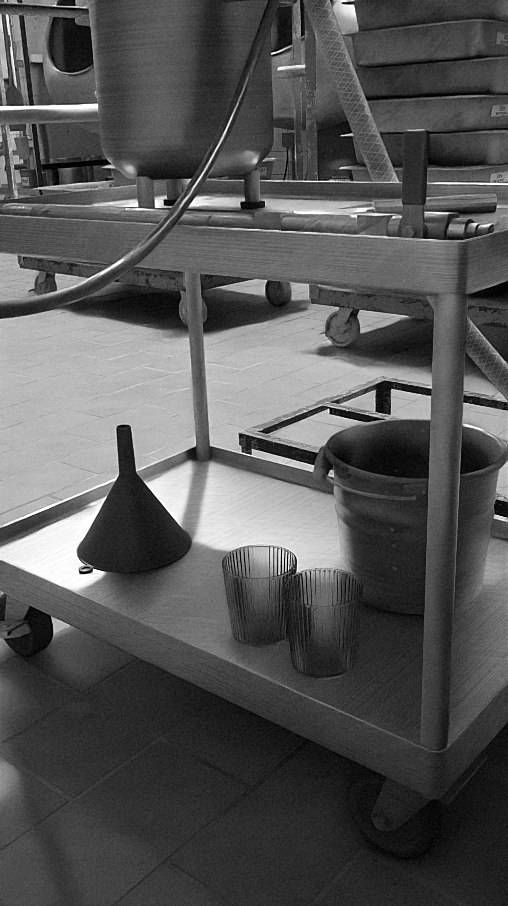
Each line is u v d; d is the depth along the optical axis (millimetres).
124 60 1090
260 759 1092
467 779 862
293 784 1049
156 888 915
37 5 3708
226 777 1065
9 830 998
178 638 1012
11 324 3554
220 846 964
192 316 1512
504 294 2703
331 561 1226
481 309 2550
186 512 1398
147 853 959
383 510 1041
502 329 3149
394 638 1041
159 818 1007
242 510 1397
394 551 1056
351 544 1100
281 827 987
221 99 1098
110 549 1230
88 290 692
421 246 675
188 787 1051
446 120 2514
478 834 966
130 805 1027
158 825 997
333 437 1144
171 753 1109
